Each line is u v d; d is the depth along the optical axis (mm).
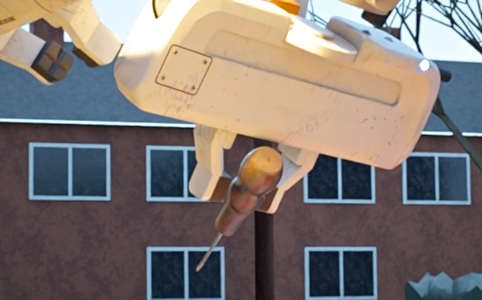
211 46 738
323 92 788
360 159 825
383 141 827
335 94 793
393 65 791
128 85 734
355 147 818
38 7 689
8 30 725
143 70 726
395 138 831
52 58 769
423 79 812
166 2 726
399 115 824
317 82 785
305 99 783
